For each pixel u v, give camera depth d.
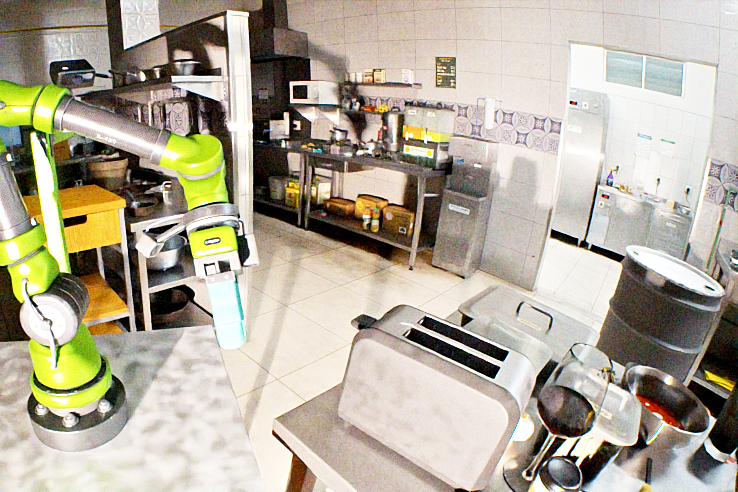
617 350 1.223
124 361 0.828
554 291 2.585
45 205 0.719
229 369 2.188
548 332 0.619
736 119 0.714
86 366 0.593
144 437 0.630
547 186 2.286
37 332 0.559
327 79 4.078
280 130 4.690
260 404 1.910
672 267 1.035
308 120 4.551
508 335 0.641
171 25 4.551
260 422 1.798
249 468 0.554
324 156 3.703
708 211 1.070
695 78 1.623
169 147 0.463
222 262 0.461
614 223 2.946
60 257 0.765
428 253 3.515
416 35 2.902
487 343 0.461
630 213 2.713
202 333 0.905
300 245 3.874
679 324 0.874
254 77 5.150
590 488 0.353
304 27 4.067
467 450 0.410
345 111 3.798
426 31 2.792
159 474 0.559
